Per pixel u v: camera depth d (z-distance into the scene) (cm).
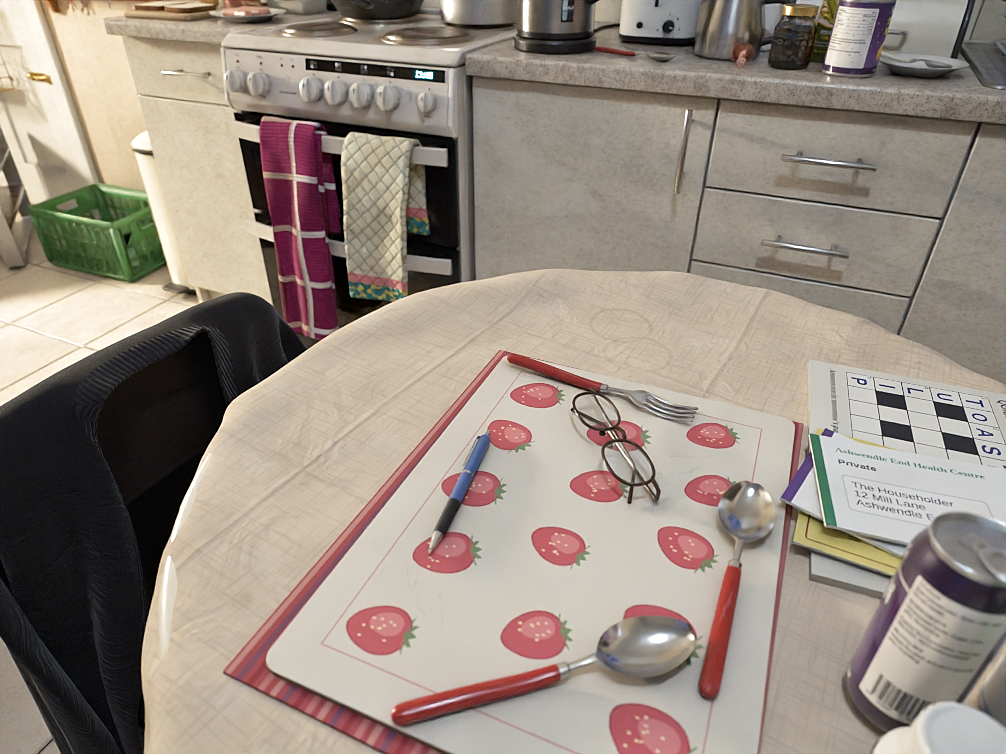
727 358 70.3
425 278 162.1
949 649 32.5
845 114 113.1
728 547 48.2
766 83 113.7
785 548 48.8
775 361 69.8
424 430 60.4
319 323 168.1
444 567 46.7
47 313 238.2
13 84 283.2
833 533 48.8
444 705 37.6
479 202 150.9
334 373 67.9
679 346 72.2
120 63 250.6
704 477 54.2
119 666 70.8
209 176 197.4
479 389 64.3
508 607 44.0
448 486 53.3
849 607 44.9
